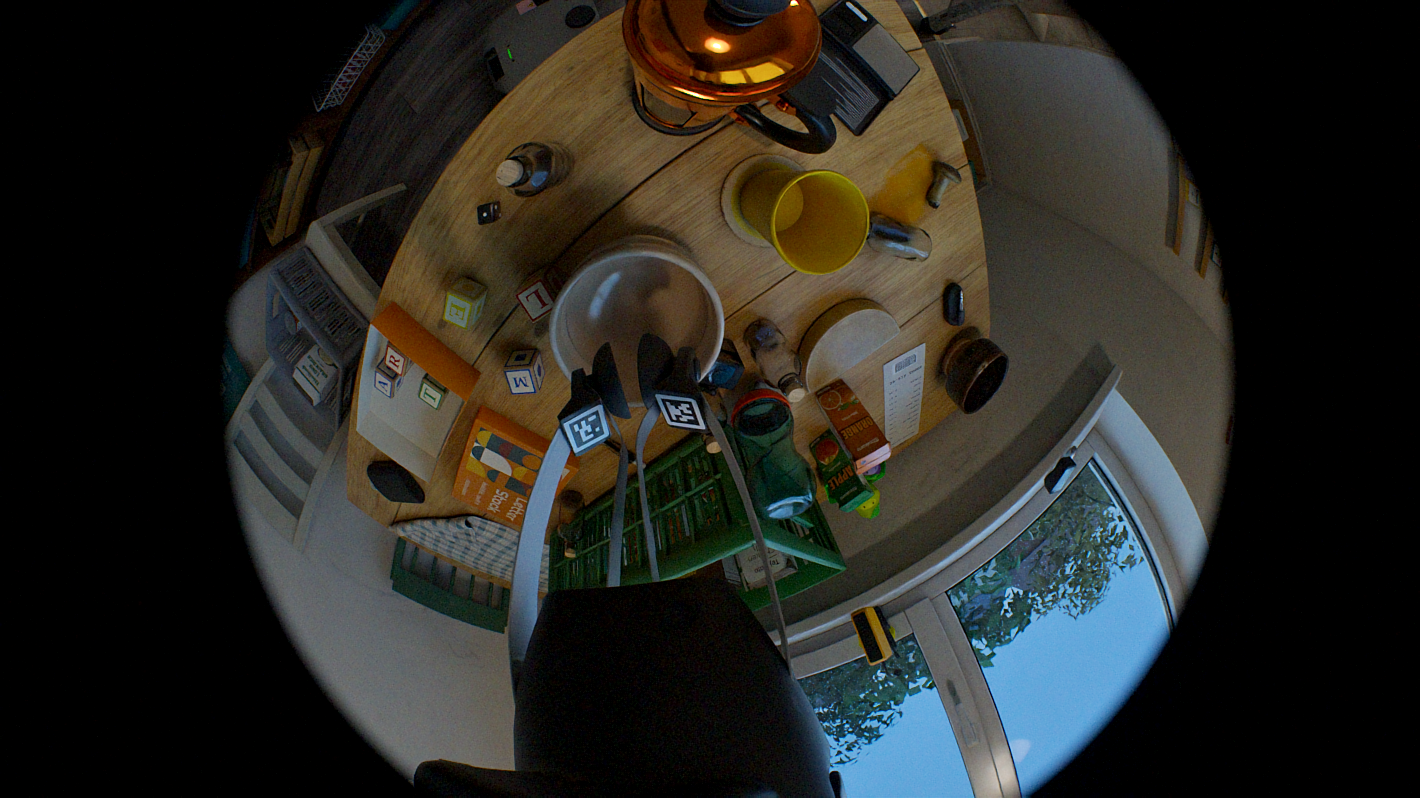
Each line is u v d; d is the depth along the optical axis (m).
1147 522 0.188
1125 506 0.278
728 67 0.073
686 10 0.054
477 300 0.225
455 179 0.173
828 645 0.562
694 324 0.287
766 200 0.190
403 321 0.214
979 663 0.353
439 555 0.515
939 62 0.561
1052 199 0.581
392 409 0.273
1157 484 0.180
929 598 0.519
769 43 0.066
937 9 0.418
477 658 0.490
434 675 0.322
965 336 0.438
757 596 0.509
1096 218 0.420
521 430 0.346
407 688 0.209
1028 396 0.487
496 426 0.318
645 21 0.056
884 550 0.524
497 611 0.629
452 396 0.295
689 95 0.086
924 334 0.411
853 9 0.133
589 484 0.440
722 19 0.057
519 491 0.386
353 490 0.327
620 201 0.239
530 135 0.177
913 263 0.336
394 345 0.206
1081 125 0.252
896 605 0.555
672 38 0.062
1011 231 0.709
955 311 0.381
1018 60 0.280
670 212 0.255
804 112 0.116
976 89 0.540
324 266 0.261
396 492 0.324
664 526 0.358
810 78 0.094
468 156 0.165
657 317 0.294
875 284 0.344
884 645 0.395
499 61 0.376
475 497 0.376
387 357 0.206
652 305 0.288
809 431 0.474
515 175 0.127
